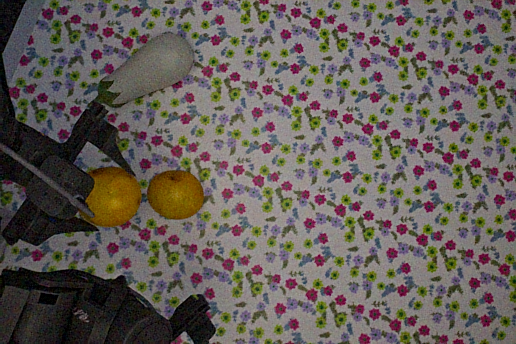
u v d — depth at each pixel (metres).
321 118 0.907
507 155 0.911
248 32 0.921
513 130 0.917
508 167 0.909
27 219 0.597
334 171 0.897
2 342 0.507
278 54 0.918
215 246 0.875
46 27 0.909
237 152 0.895
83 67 0.903
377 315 0.871
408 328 0.871
